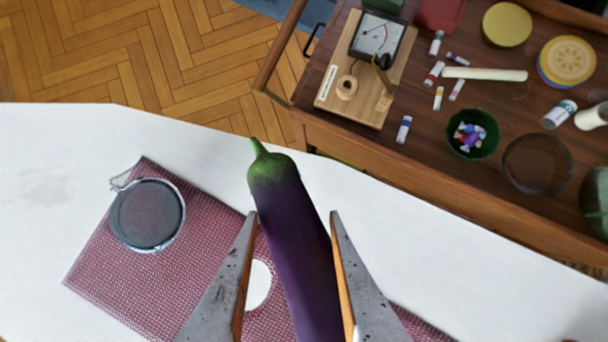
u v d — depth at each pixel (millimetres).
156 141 327
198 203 316
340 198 310
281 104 581
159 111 1229
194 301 304
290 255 166
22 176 329
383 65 411
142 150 326
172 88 1238
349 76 534
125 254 313
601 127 553
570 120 557
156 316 304
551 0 557
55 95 1257
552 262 294
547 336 286
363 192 310
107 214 319
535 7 573
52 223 321
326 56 593
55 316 309
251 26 1255
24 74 1275
